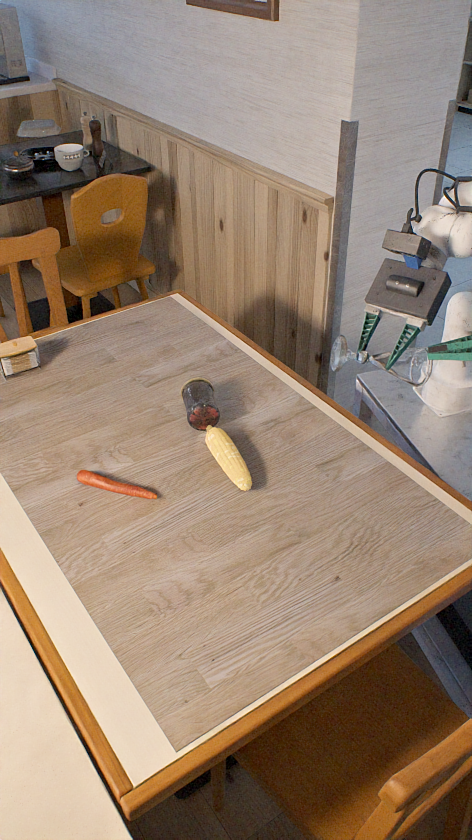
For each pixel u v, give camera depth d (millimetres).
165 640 1076
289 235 2383
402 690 1337
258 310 2726
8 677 1044
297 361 2623
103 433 1484
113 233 2649
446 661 1650
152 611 1119
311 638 1075
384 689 1340
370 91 1967
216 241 2802
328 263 2282
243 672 1030
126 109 3023
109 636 1083
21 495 1336
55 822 880
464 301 1512
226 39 2308
